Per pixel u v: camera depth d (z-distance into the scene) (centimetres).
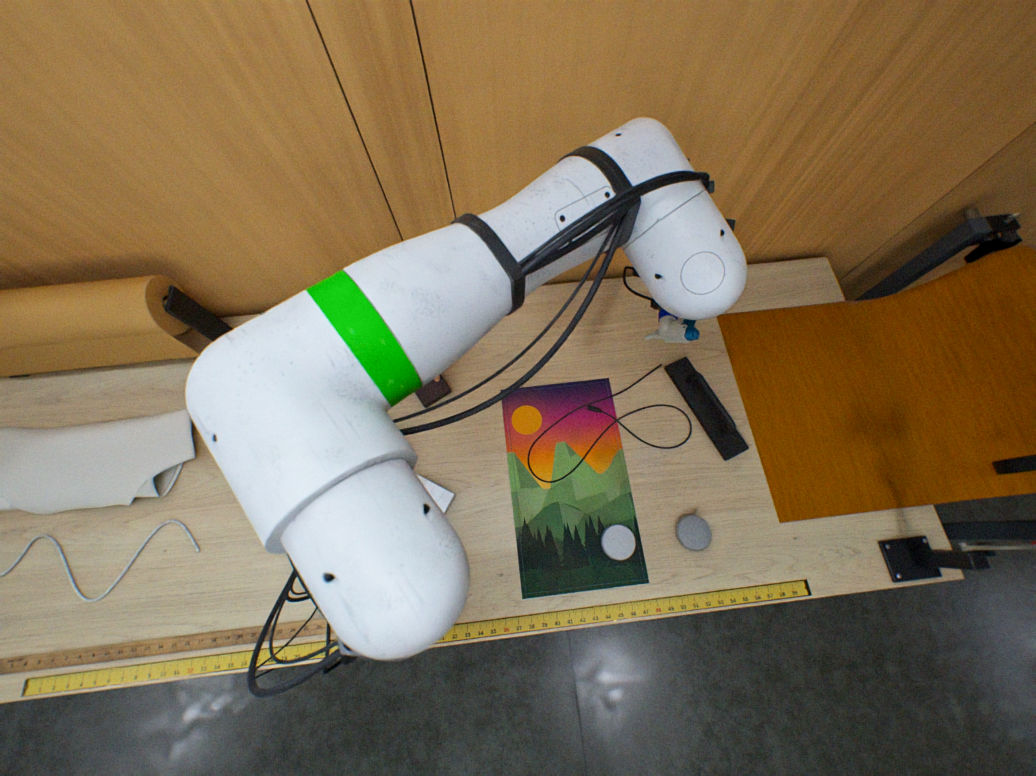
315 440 28.4
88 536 88.2
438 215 82.8
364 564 26.5
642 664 157.7
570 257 41.7
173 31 50.2
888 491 90.4
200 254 85.4
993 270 91.6
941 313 98.6
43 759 148.8
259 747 149.7
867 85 67.0
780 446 93.8
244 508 29.2
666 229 43.1
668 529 88.2
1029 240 116.7
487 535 88.0
